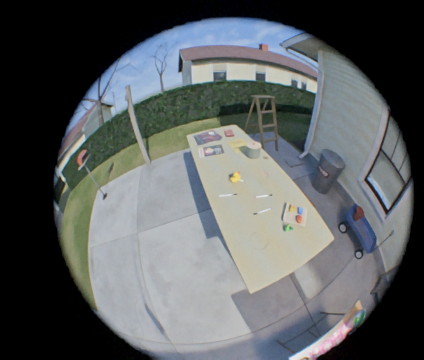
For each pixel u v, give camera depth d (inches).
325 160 66.75
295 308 41.49
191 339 30.98
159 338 26.44
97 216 69.86
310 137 88.34
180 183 89.05
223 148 60.74
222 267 57.10
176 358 17.54
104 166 114.65
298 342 25.83
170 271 54.30
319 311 36.78
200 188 85.96
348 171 67.66
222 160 55.10
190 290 49.32
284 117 171.90
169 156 109.96
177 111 135.41
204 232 67.99
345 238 60.74
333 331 12.17
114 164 111.77
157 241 63.62
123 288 41.98
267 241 34.60
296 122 163.16
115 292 37.88
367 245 45.42
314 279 49.60
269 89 152.02
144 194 83.75
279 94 161.80
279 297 46.62
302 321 35.44
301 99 175.37
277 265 30.38
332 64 28.18
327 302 38.98
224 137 67.53
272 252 32.64
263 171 50.91
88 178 104.97
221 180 48.13
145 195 83.17
